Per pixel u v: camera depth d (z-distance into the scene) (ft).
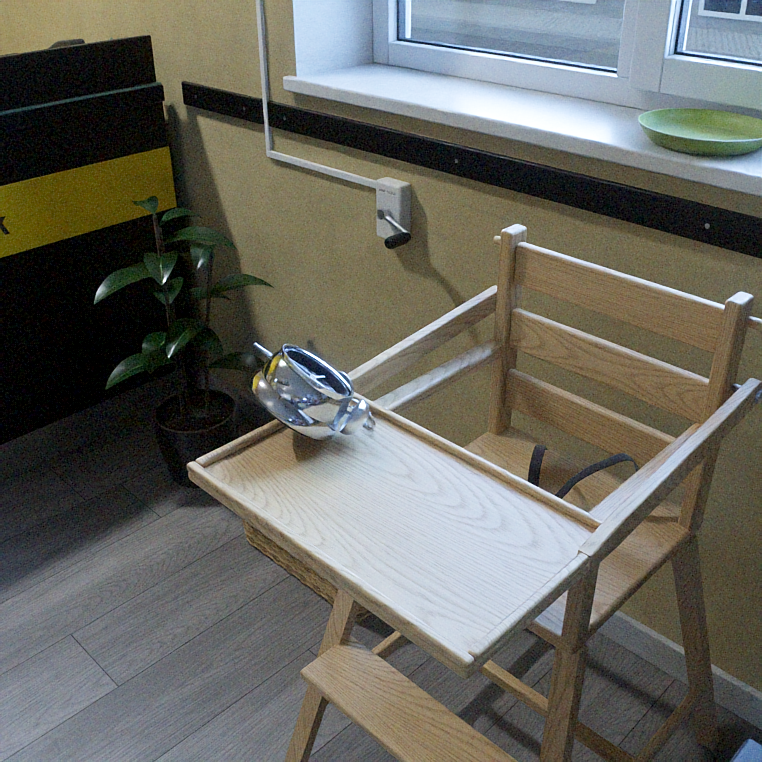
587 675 5.420
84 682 5.393
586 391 5.118
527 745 4.978
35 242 6.543
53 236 6.633
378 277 6.078
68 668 5.491
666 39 4.661
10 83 5.992
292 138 6.184
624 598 3.524
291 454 3.353
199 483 3.223
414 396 3.846
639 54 4.794
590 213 4.641
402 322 6.073
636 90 4.965
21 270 6.555
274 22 5.864
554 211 4.804
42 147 6.329
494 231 5.168
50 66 6.153
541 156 4.729
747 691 5.005
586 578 3.123
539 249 3.953
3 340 6.651
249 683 5.389
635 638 5.506
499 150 4.918
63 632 5.760
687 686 5.329
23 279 6.593
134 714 5.183
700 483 3.734
